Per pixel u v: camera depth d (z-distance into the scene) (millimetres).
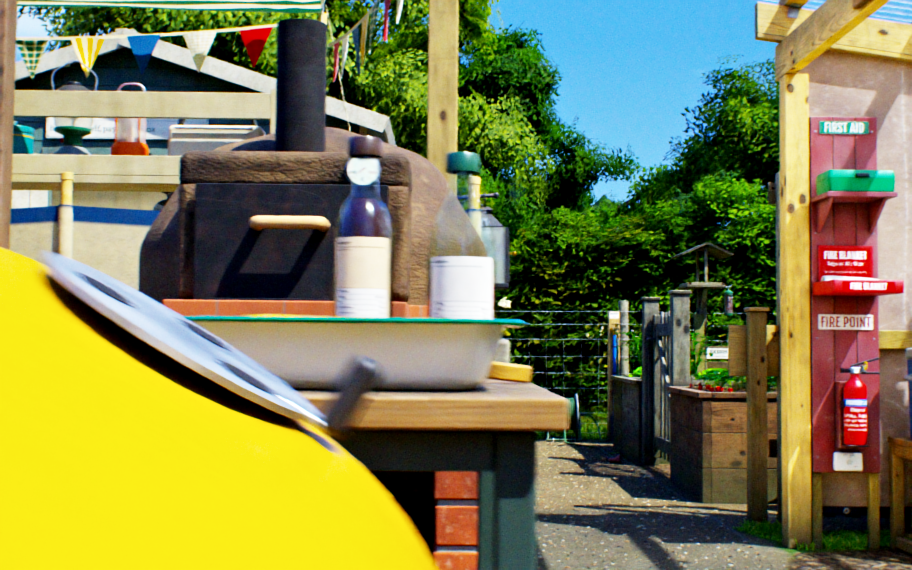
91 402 245
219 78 7970
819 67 5065
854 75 5065
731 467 6245
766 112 25846
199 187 2083
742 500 6235
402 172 2105
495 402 727
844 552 4776
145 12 13365
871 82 5064
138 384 266
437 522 2010
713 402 6264
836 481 4962
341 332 785
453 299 1080
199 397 282
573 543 4929
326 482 283
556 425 726
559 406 727
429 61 3078
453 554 2007
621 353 10548
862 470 4865
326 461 299
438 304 1086
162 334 291
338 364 791
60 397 240
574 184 34247
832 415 4876
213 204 2081
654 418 8142
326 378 794
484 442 745
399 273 2094
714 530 5316
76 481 215
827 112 5054
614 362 10263
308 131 2156
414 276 2206
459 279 1080
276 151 2122
